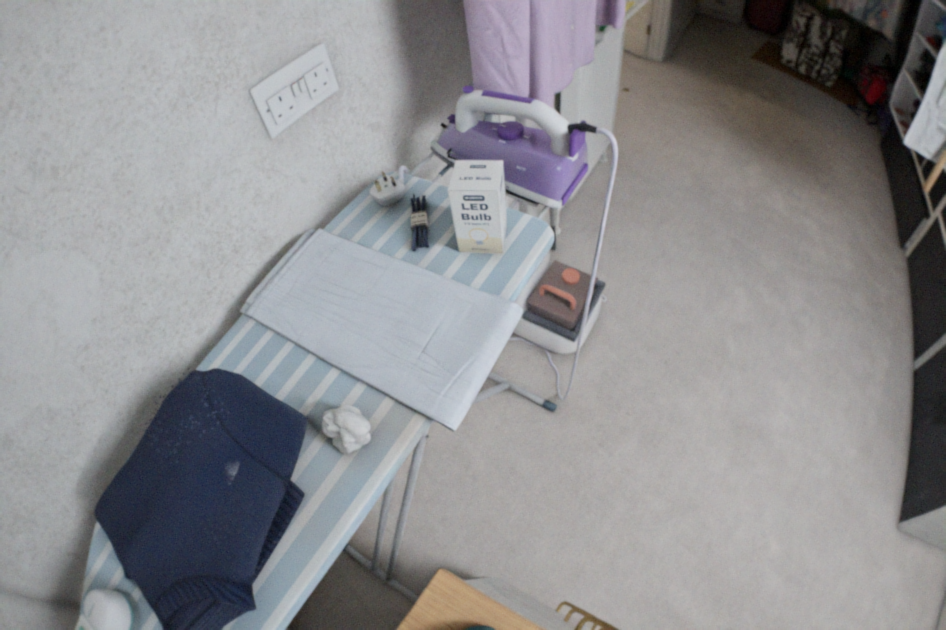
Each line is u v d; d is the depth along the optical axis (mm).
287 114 560
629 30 2612
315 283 589
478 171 523
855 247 1593
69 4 237
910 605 749
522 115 578
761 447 1200
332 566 1152
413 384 485
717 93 2378
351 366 509
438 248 609
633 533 1125
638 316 1528
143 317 491
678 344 1446
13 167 266
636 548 1099
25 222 302
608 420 1329
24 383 346
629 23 2573
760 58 2701
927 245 1316
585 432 1317
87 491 463
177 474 380
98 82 317
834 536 985
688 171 1950
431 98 836
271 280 598
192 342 582
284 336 551
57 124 295
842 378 1272
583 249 1728
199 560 354
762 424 1241
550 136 582
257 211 601
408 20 675
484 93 593
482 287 563
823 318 1420
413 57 734
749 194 1831
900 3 1234
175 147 442
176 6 349
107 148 363
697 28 3054
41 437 380
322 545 401
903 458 1051
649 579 1043
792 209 1756
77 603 451
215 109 467
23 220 299
